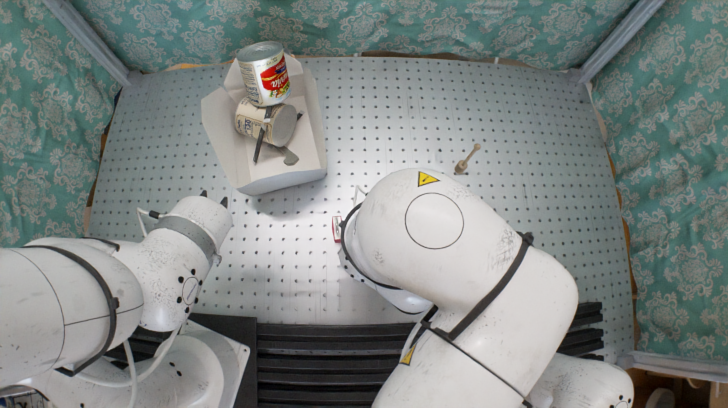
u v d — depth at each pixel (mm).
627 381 212
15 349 91
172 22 540
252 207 586
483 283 158
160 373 292
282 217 581
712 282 347
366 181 603
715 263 340
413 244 167
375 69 679
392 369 478
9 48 324
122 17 498
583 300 540
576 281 551
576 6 494
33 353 102
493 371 147
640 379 1210
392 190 180
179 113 643
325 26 596
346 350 480
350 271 396
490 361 149
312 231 575
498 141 634
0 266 99
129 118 641
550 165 622
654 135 491
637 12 448
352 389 482
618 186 605
